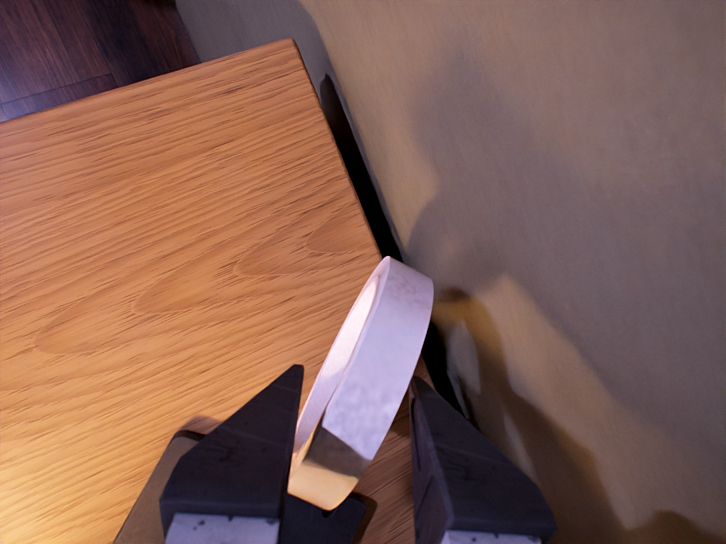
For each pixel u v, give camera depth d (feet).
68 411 0.750
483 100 0.516
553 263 0.527
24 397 0.729
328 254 0.870
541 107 0.441
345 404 0.428
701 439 0.440
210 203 0.795
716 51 0.289
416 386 0.493
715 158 0.317
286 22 1.037
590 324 0.514
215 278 0.807
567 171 0.446
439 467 0.371
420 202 0.791
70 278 0.736
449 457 0.385
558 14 0.380
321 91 1.021
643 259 0.408
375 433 0.432
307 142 0.841
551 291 0.554
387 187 0.904
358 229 0.885
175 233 0.781
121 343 0.767
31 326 0.725
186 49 2.956
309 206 0.851
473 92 0.526
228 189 0.803
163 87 0.758
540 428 0.746
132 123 0.748
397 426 0.945
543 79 0.424
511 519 0.331
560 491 0.781
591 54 0.368
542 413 0.716
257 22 1.268
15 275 0.713
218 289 0.810
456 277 0.789
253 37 1.386
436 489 0.363
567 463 0.713
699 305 0.378
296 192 0.841
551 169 0.464
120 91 0.740
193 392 0.810
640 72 0.338
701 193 0.336
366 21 0.688
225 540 0.299
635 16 0.325
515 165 0.514
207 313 0.807
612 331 0.486
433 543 0.355
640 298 0.431
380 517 0.949
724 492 0.443
